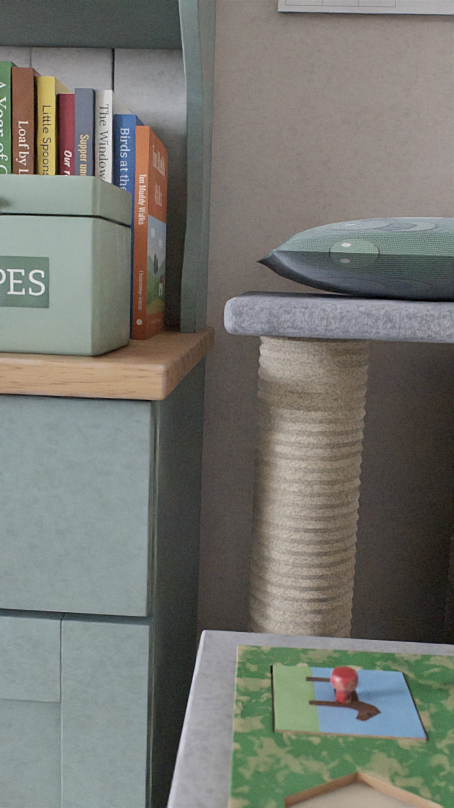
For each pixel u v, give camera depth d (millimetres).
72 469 532
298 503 553
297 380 540
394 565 956
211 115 859
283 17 860
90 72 865
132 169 669
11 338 533
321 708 374
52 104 661
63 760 569
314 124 877
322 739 350
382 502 944
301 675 404
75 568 544
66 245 519
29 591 548
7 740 578
